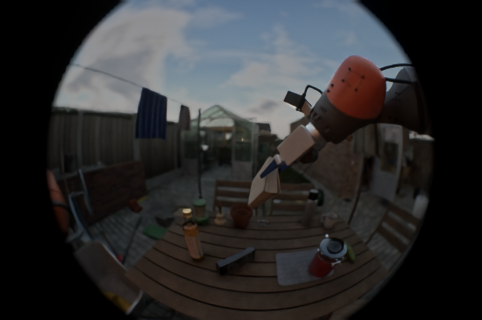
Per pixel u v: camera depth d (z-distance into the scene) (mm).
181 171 4214
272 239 568
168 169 3451
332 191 2699
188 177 4000
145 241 981
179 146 4044
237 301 203
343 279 173
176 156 3886
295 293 207
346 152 2212
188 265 352
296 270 323
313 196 622
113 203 1233
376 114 115
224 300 204
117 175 1420
